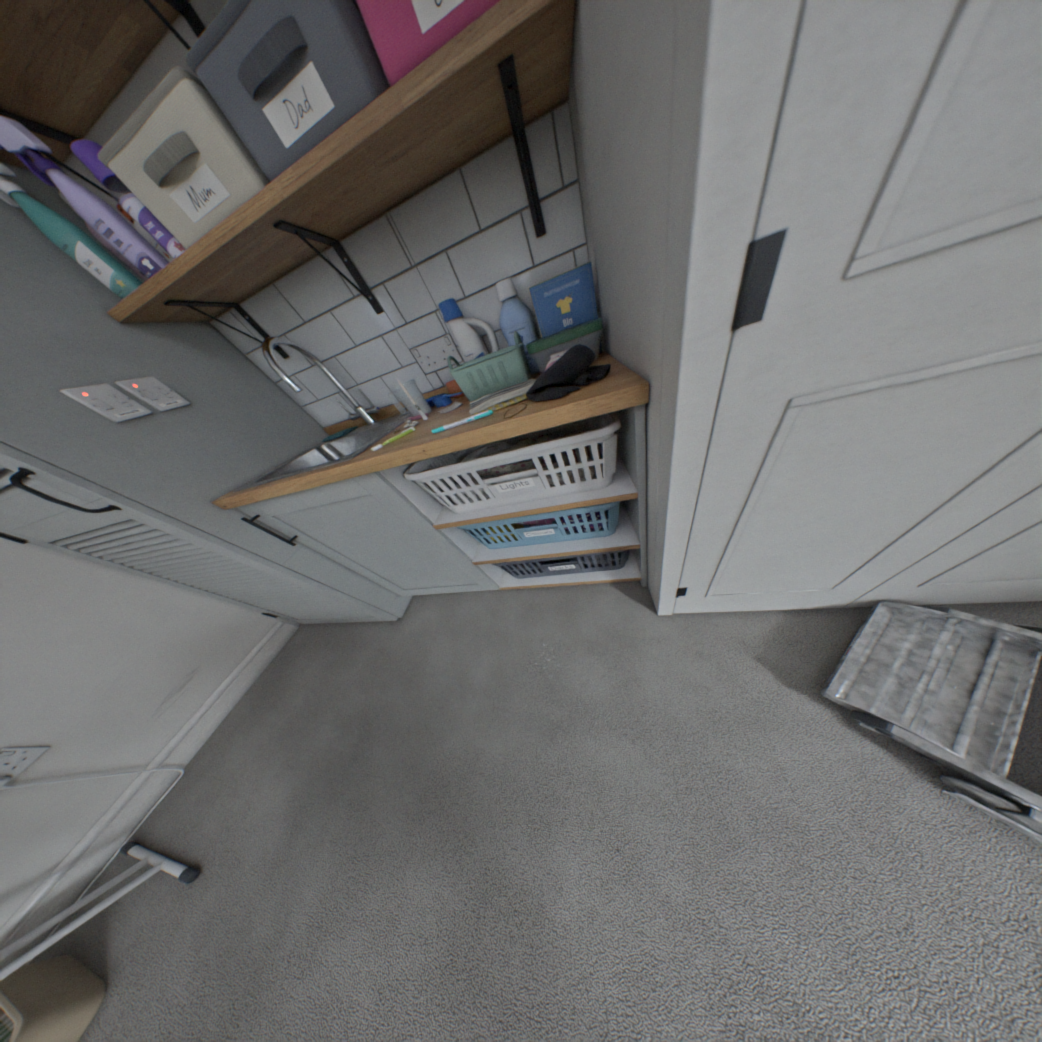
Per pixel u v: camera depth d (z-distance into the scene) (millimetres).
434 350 848
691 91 175
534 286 641
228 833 804
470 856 622
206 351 808
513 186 575
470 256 668
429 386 945
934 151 177
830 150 179
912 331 254
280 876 693
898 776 534
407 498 723
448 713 885
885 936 424
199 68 386
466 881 594
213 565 868
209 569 905
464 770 752
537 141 529
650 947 473
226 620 1222
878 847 483
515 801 672
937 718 549
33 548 846
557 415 459
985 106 164
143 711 968
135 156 452
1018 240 205
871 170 184
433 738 840
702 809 575
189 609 1125
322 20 350
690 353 278
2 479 568
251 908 663
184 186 475
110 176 501
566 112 501
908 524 472
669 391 336
